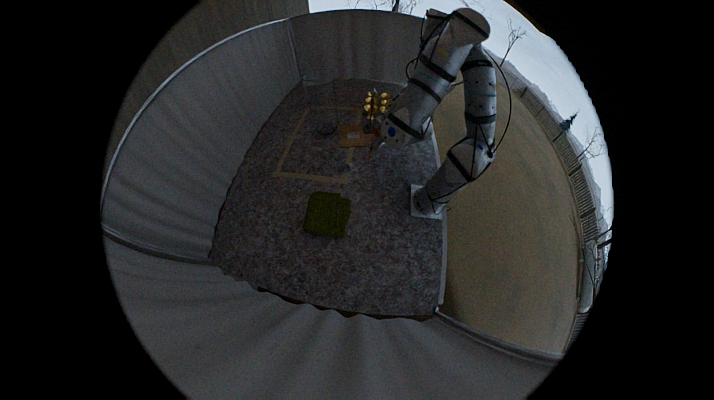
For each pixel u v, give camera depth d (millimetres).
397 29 676
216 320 194
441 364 183
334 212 681
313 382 139
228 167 717
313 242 661
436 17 251
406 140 393
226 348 128
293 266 618
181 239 404
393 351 288
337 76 1234
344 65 1096
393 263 631
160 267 199
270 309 416
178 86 190
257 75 681
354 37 810
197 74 257
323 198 708
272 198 739
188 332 93
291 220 697
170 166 313
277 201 732
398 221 701
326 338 320
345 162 820
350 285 595
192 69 209
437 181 509
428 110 324
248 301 386
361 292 584
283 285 583
